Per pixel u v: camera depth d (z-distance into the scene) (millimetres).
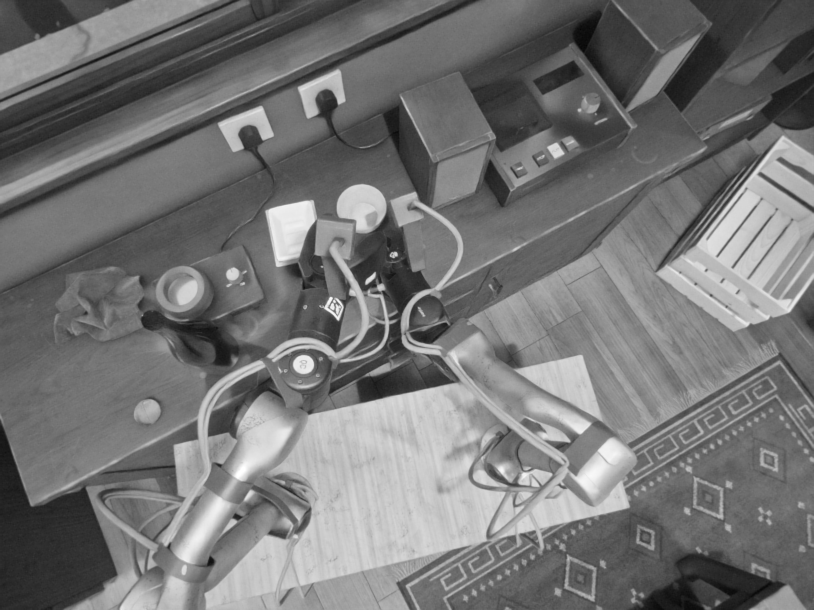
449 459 1033
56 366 1005
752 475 1672
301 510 889
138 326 1013
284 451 575
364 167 1112
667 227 1895
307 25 891
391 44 982
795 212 1854
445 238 1070
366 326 572
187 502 547
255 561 987
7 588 1206
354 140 1128
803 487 1662
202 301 953
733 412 1722
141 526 777
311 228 720
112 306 997
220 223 1080
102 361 1007
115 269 1040
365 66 1000
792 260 1772
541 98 1064
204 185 1074
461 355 688
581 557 1611
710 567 1459
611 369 1764
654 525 1634
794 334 1794
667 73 1059
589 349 1781
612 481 567
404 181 1103
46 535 1404
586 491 559
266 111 972
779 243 1859
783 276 1758
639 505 1649
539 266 1514
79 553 1490
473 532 999
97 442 968
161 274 1052
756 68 1435
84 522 1578
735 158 1965
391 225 1078
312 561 987
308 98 983
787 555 1612
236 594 973
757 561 1608
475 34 1083
